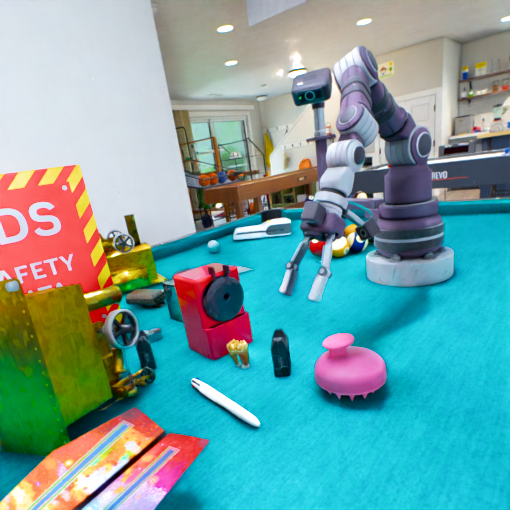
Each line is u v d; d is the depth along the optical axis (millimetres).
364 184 3387
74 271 693
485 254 869
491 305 621
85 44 2113
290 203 8135
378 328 604
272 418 434
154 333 678
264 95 8539
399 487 323
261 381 510
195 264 1199
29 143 1961
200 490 352
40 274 662
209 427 436
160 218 2622
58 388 417
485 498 302
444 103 6221
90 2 2108
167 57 4699
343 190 513
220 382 523
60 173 649
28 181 625
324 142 1019
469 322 578
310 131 7668
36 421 407
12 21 1845
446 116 6384
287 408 447
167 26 3716
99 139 2236
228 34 4218
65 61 2046
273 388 490
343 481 338
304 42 4982
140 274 999
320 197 513
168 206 2661
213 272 550
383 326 608
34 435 415
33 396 398
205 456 393
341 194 515
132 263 1011
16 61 1876
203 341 585
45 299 413
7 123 1878
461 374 459
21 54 1889
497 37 6216
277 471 360
